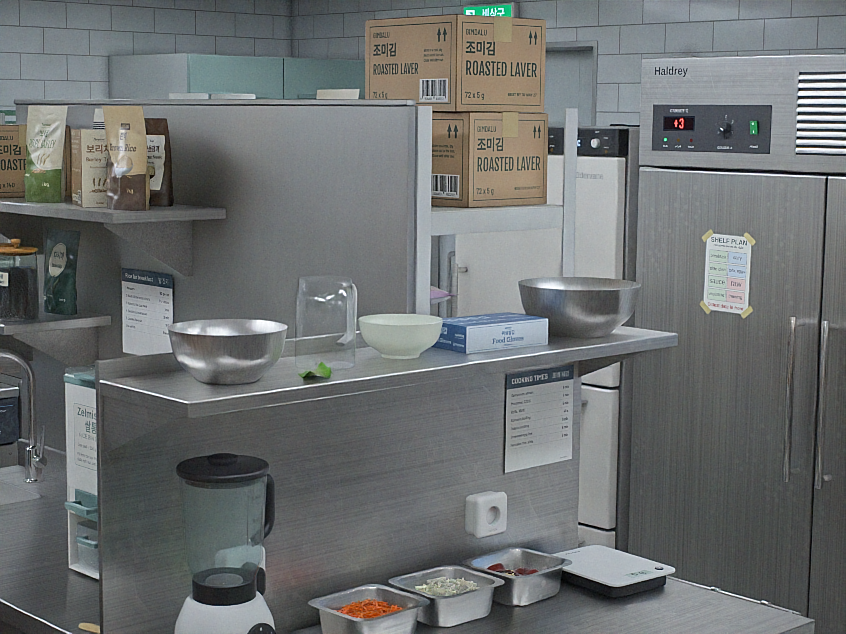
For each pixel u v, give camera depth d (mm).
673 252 4418
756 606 2978
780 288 4164
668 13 5273
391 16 6289
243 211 3305
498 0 5847
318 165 3109
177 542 2619
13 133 3641
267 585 2761
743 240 4238
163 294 3548
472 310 5039
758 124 4170
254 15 6626
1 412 5217
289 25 6757
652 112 4432
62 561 3227
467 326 2789
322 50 6624
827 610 4138
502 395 3122
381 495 2926
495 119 3129
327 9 6578
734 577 4354
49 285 3760
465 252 5041
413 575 2938
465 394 3050
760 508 4270
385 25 3227
